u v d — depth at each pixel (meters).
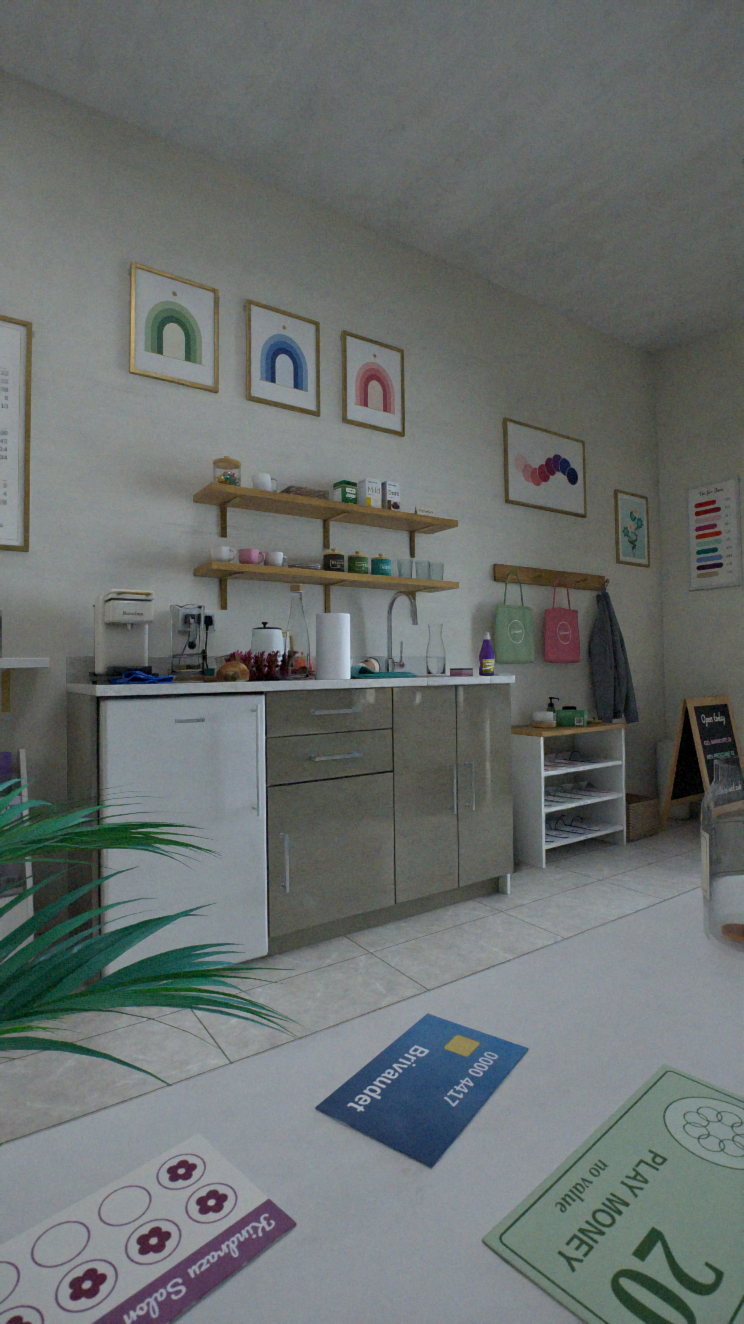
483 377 3.286
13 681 2.057
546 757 3.220
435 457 3.087
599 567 3.772
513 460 3.372
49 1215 0.198
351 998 1.798
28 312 2.108
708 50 2.041
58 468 2.150
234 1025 1.664
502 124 2.346
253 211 2.583
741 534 3.713
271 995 1.820
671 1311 0.163
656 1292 0.169
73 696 2.016
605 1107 0.247
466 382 3.218
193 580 2.402
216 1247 0.186
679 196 2.717
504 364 3.376
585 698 3.663
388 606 2.818
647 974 0.355
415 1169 0.217
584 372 3.755
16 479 2.067
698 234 2.965
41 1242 0.187
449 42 2.021
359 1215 0.199
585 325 3.777
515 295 3.443
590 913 2.393
